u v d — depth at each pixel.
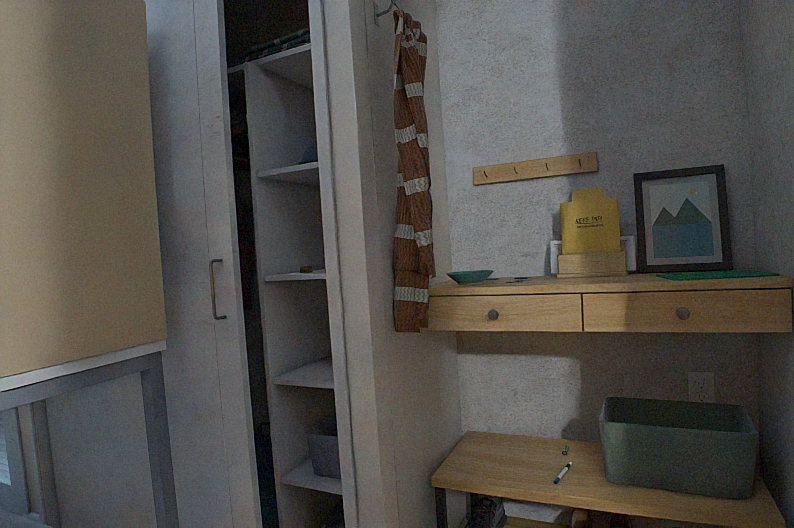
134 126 1.271
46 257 1.046
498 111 1.598
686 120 1.367
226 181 1.315
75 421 1.751
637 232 1.395
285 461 1.607
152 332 1.296
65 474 1.809
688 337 1.395
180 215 1.396
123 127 1.240
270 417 1.570
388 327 1.225
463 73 1.641
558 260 1.430
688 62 1.355
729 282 1.068
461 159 1.662
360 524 1.183
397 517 1.219
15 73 0.995
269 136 1.615
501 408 1.649
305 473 1.604
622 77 1.432
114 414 1.587
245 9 2.029
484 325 1.321
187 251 1.392
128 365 1.240
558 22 1.501
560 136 1.519
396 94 1.163
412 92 1.174
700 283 1.094
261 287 1.555
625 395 1.478
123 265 1.225
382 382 1.181
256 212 1.547
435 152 1.600
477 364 1.677
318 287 1.836
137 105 1.282
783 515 1.112
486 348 1.660
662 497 1.135
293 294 1.695
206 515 1.425
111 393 1.587
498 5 1.577
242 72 1.622
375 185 1.197
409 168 1.160
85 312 1.124
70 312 1.090
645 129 1.414
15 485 1.916
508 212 1.603
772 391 1.195
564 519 1.576
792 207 0.998
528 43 1.544
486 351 1.661
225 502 1.386
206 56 1.325
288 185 1.698
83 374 1.126
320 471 1.568
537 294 1.262
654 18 1.385
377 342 1.167
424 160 1.182
